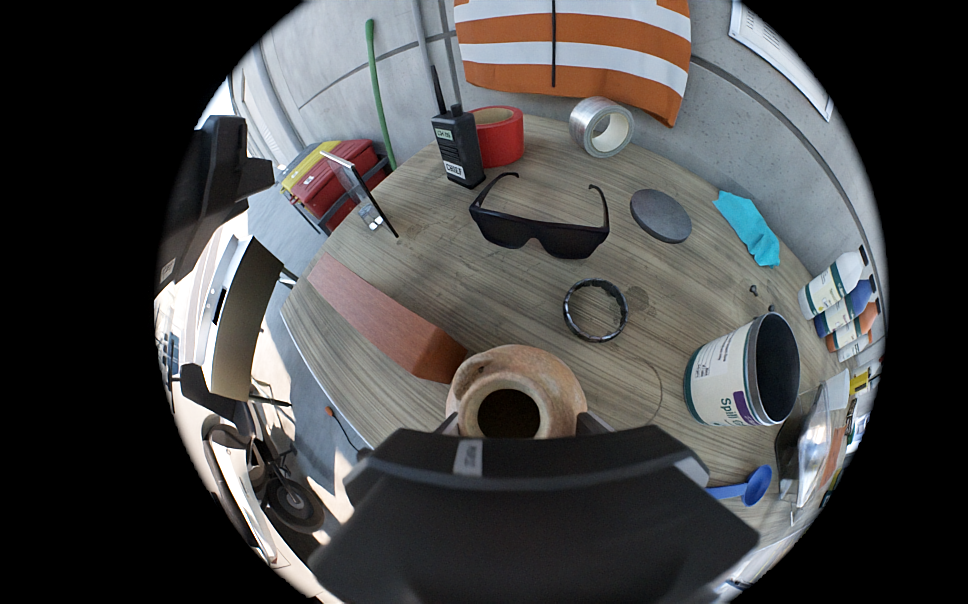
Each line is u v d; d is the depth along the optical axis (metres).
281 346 1.079
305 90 0.496
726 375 0.129
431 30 0.259
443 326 0.228
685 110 0.249
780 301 0.219
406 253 0.270
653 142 0.352
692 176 0.338
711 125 0.238
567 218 0.283
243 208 0.065
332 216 0.742
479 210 0.223
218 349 0.360
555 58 0.247
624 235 0.270
